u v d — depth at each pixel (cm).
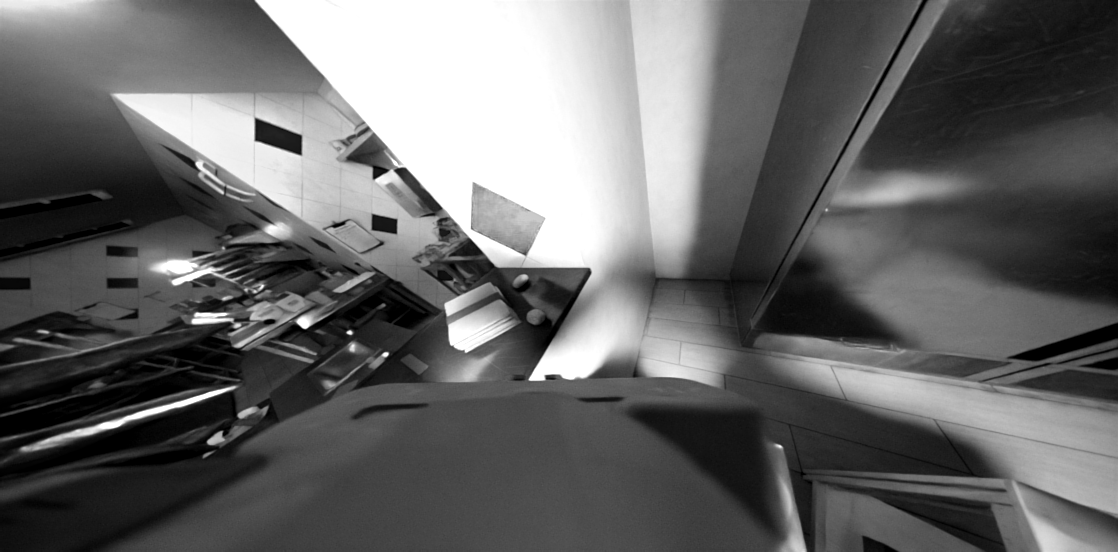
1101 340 55.2
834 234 55.0
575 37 46.5
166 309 332.9
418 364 46.4
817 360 106.4
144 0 74.7
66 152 128.6
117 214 244.4
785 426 90.8
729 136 98.1
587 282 60.3
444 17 26.9
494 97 32.3
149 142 136.9
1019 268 47.7
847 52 46.7
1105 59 27.8
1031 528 27.3
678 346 134.3
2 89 85.3
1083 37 27.2
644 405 7.4
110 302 300.1
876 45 39.0
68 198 169.7
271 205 154.2
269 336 170.1
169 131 114.8
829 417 89.0
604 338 76.6
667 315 156.2
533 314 43.8
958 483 35.6
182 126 117.7
